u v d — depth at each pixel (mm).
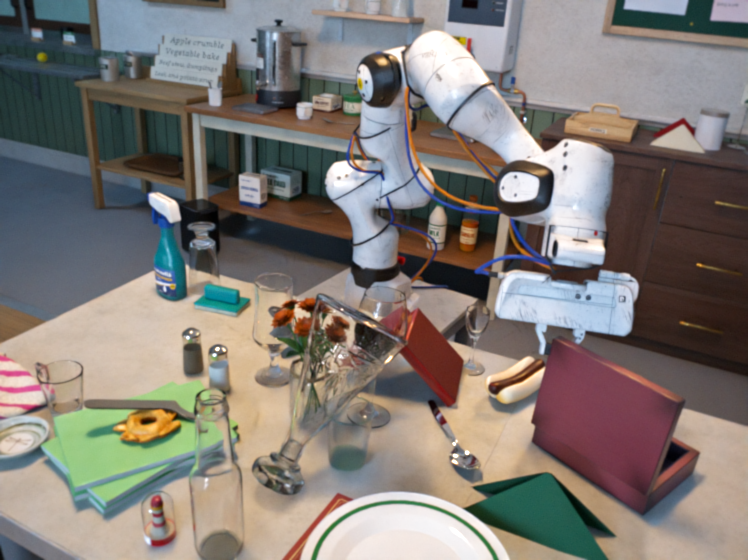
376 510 858
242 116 3186
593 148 914
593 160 911
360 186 1467
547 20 2947
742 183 2416
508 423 1087
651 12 2739
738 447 1064
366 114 1358
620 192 2634
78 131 4541
